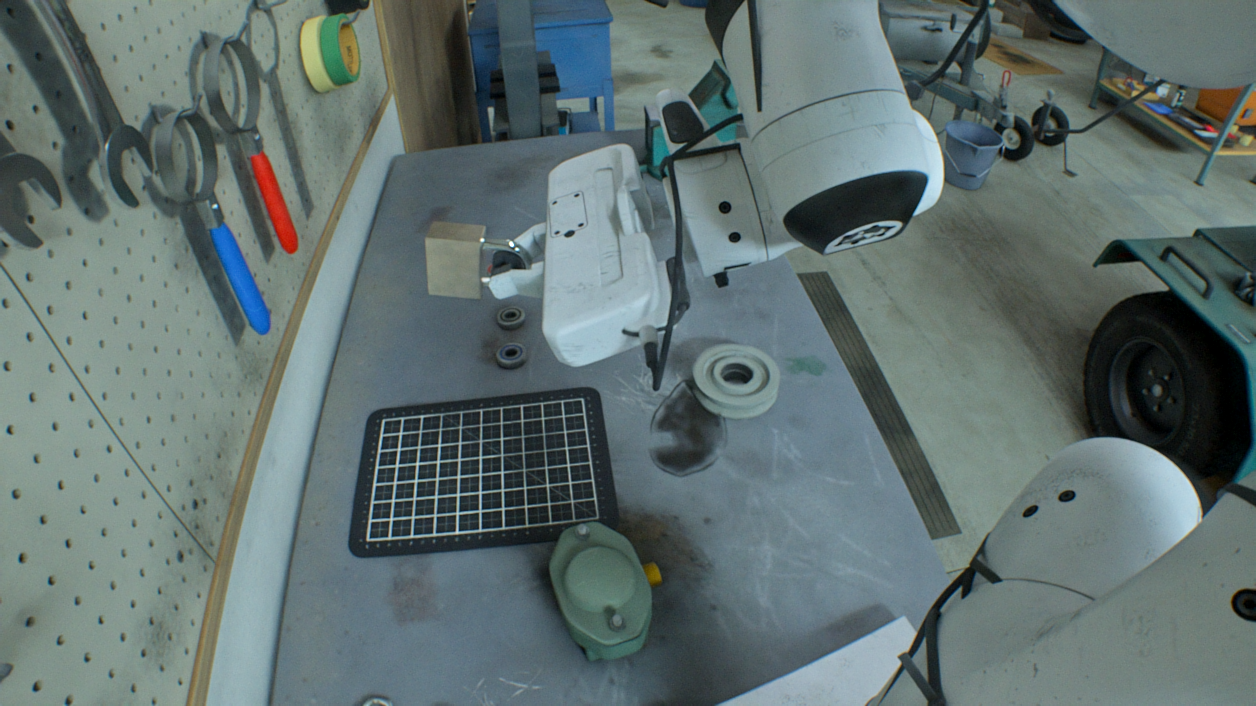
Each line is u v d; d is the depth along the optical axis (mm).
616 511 718
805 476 749
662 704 560
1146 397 1694
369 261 1095
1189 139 3284
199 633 438
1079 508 241
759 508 719
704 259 445
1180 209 3033
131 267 416
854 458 765
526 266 488
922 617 608
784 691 546
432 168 1345
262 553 627
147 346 432
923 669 222
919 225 2815
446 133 2186
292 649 590
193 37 501
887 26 3231
